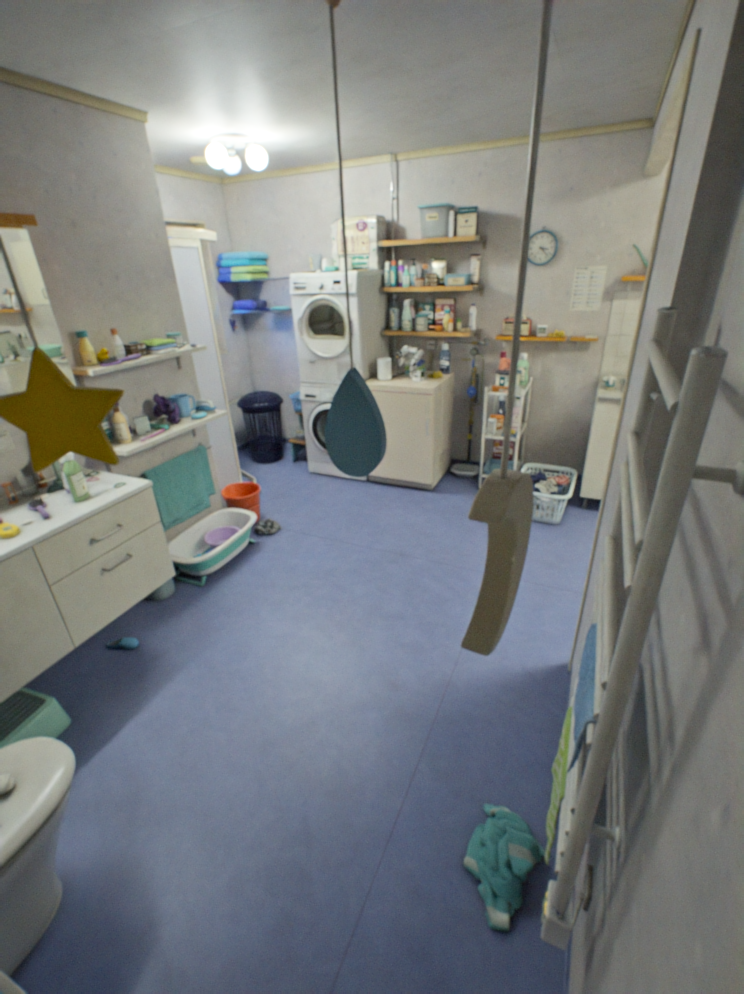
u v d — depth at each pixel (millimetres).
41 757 1406
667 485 546
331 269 3636
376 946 1330
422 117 2708
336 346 3742
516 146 3254
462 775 1763
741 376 638
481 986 1249
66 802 1372
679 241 952
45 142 2034
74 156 2149
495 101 2486
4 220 1735
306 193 3979
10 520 1904
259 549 3240
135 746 1923
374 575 2919
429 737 1909
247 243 4395
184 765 1841
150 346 2559
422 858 1523
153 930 1382
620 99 2539
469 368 4026
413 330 3921
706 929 461
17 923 1300
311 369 3932
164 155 3332
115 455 274
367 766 1809
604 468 3351
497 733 1914
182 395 2863
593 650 946
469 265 3690
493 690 2106
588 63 2045
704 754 543
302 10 1528
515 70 2088
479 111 2642
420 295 3941
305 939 1350
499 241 3536
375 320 3848
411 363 3726
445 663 2258
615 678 684
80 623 1996
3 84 1869
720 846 461
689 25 1585
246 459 4788
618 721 714
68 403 252
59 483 2193
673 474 537
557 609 2573
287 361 4754
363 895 1439
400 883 1463
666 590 864
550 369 3763
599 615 943
